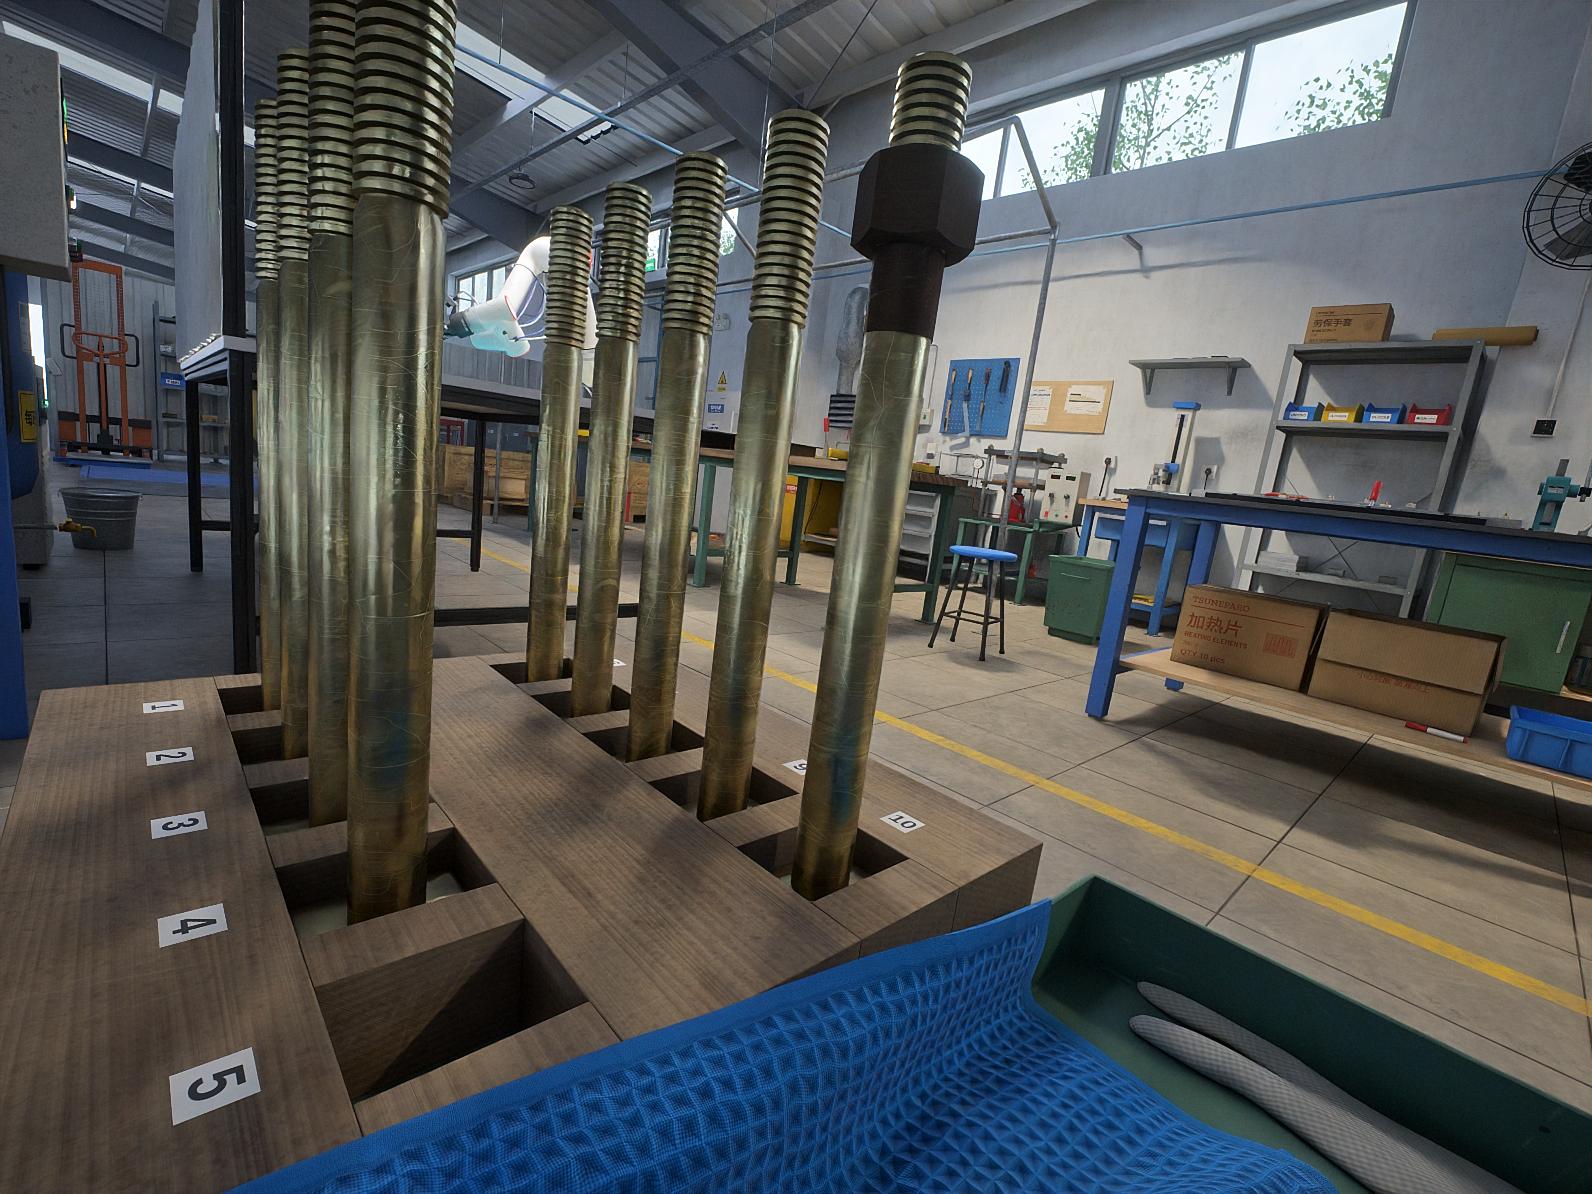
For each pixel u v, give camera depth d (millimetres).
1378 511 1992
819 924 354
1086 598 3863
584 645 605
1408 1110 337
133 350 8074
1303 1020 368
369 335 287
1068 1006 405
